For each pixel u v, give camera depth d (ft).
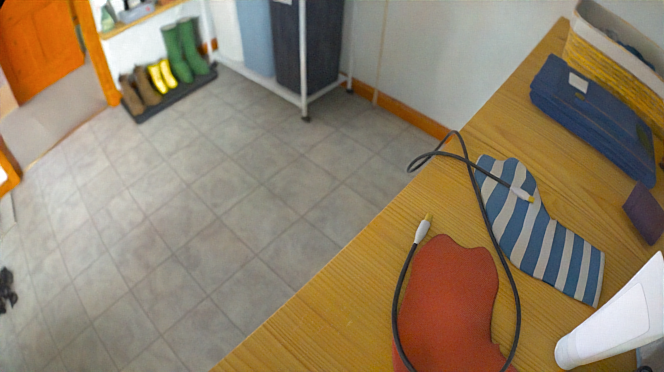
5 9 4.376
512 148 1.379
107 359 3.164
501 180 1.206
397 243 1.072
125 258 4.101
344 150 5.500
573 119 1.446
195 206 4.718
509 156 1.345
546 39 2.321
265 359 0.829
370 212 4.770
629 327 0.532
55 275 3.758
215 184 4.983
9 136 5.795
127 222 4.471
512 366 0.801
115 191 4.820
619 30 2.423
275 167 5.228
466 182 1.242
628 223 1.134
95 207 4.598
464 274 0.989
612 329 0.590
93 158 5.277
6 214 4.229
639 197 1.048
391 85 5.816
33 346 2.961
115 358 3.197
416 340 0.863
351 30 5.356
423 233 1.058
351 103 6.281
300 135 5.687
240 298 3.909
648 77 1.441
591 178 1.296
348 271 1.008
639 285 0.544
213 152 5.397
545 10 3.154
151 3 5.035
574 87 1.599
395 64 5.464
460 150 1.349
